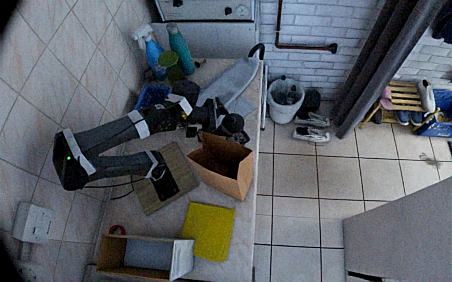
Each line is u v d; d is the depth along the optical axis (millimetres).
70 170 474
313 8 1274
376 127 1925
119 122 550
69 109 635
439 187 707
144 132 583
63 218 618
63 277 599
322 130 1854
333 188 1717
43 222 501
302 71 1753
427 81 1626
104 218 805
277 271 1489
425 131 1779
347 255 1454
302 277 1466
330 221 1615
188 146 920
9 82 434
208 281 744
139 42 864
